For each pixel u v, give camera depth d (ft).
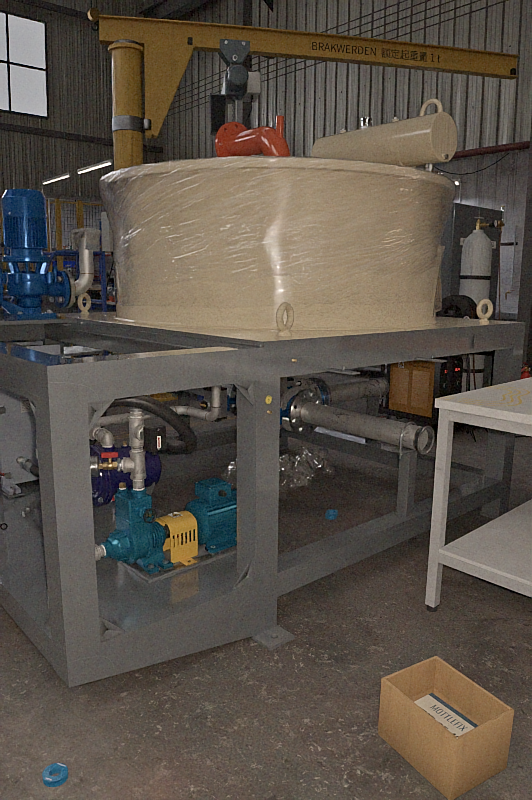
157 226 7.079
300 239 6.653
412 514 7.679
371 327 7.068
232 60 16.750
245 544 5.973
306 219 6.619
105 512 7.648
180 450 5.971
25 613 5.344
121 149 16.512
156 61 16.376
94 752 4.522
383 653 5.829
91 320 8.122
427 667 4.892
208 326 6.936
